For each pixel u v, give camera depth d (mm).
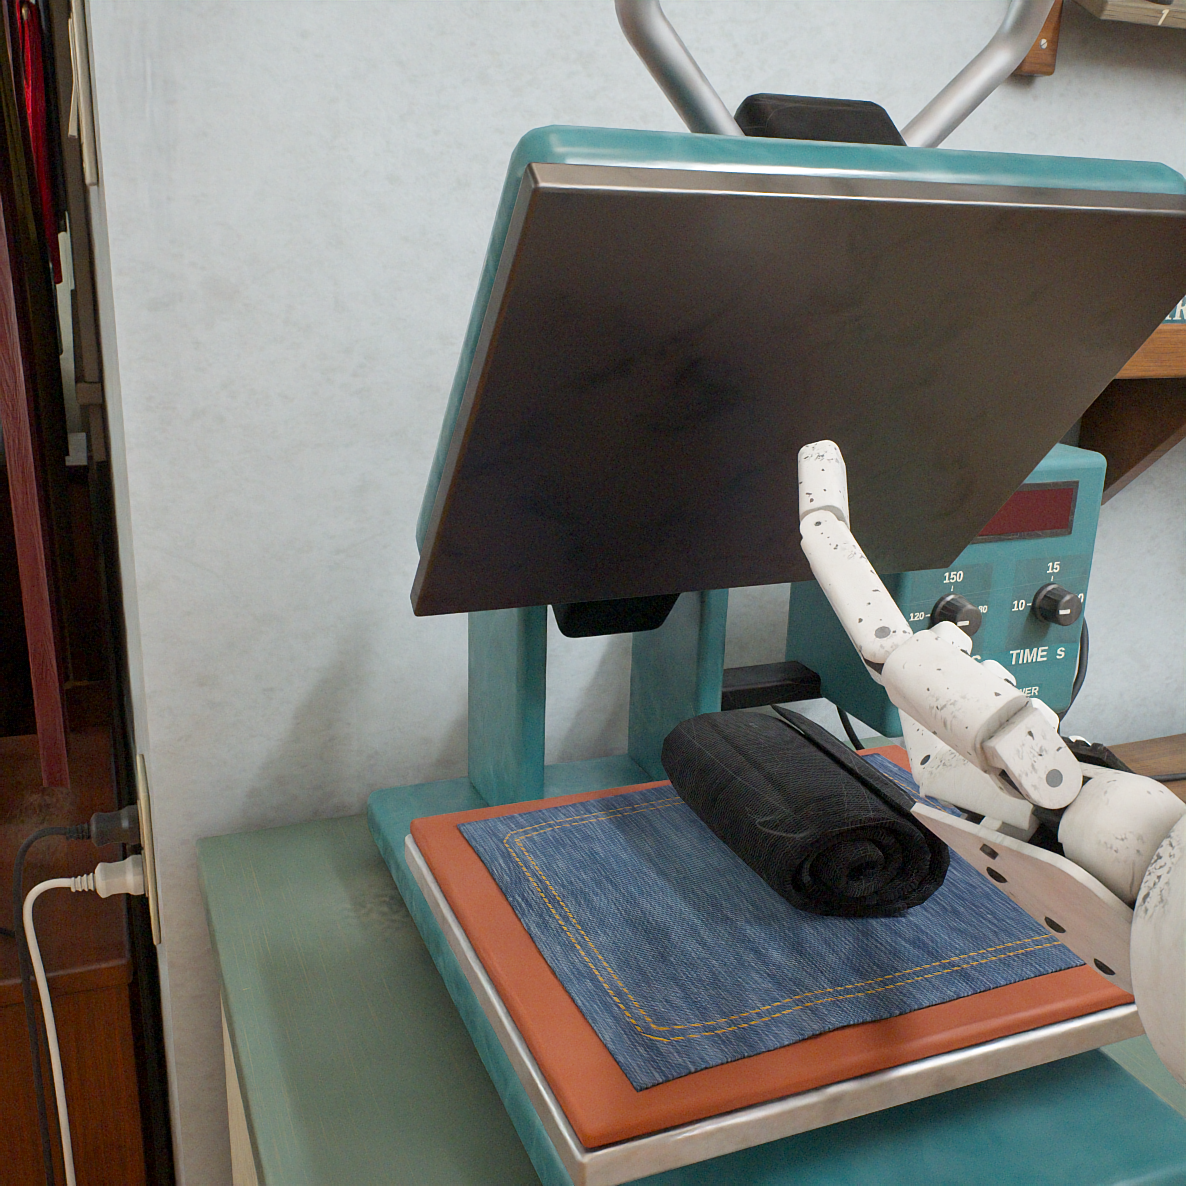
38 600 1103
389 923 633
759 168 361
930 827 326
